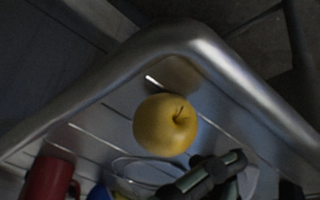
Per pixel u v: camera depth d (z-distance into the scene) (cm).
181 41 26.0
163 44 26.4
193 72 31.9
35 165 54.5
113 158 52.9
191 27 26.1
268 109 32.2
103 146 49.4
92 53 104.9
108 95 37.4
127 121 41.9
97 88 32.9
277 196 57.3
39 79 86.2
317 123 62.1
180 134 30.5
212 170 18.8
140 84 34.7
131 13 129.2
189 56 27.1
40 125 41.9
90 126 44.5
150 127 30.3
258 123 38.1
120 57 29.3
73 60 97.7
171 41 26.1
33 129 43.2
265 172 49.4
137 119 31.6
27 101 81.1
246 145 43.0
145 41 27.0
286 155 43.9
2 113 75.2
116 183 63.2
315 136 37.4
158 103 31.0
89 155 53.2
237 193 20.9
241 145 42.8
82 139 48.3
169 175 55.5
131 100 37.6
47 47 92.3
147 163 52.6
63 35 98.6
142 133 30.9
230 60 28.0
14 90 79.7
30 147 53.7
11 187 65.8
